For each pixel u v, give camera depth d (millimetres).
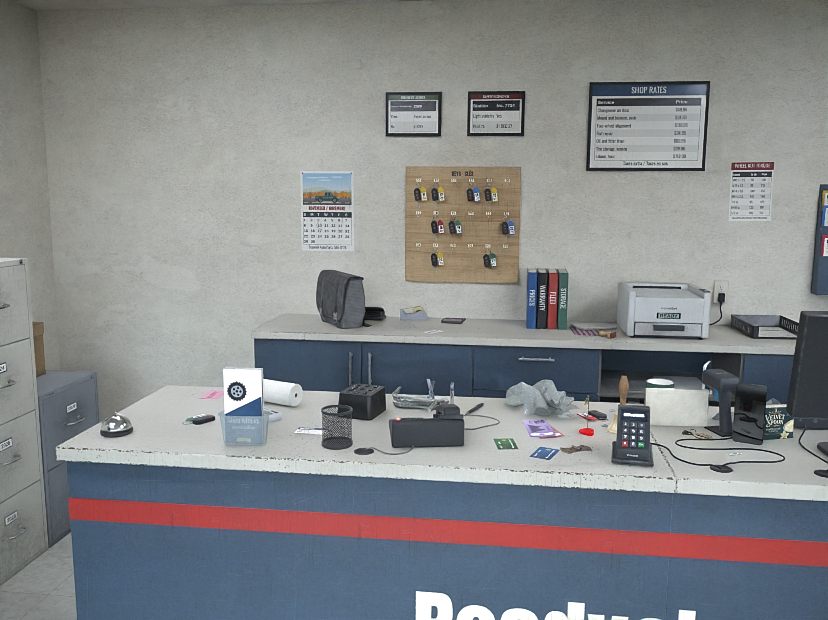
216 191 4293
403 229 4193
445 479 1858
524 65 3984
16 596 3048
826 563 1801
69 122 4340
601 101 3949
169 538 2009
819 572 1808
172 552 2015
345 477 1922
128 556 2033
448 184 4109
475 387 3706
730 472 1825
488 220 4111
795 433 2126
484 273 4157
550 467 1851
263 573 1990
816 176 3887
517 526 1883
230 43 4158
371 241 4225
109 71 4266
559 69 3965
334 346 3764
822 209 3885
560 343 3611
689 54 3875
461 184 4101
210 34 4164
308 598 1985
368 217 4207
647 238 4037
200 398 2445
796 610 1828
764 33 3817
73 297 4498
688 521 1829
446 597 1935
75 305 4504
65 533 3579
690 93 3889
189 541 2003
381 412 2286
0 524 3117
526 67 3984
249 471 1952
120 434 2057
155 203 4348
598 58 3933
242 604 2012
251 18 4124
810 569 1809
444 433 1987
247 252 4324
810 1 3769
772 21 3804
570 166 4031
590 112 3964
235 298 4374
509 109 4013
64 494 3563
